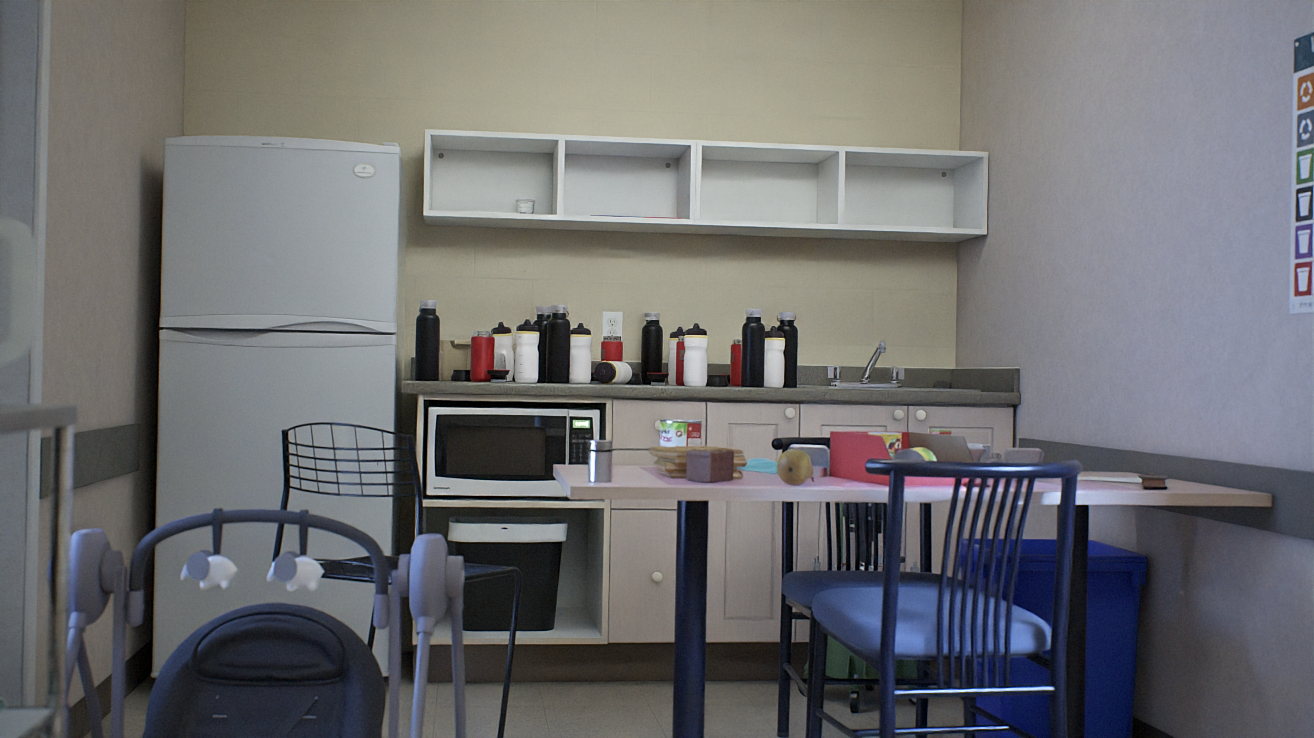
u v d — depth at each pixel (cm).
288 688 288.1
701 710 332.2
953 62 528.3
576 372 474.2
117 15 400.6
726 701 435.4
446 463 446.7
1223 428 339.4
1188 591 354.2
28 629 327.0
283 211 431.3
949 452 329.4
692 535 331.2
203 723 283.5
